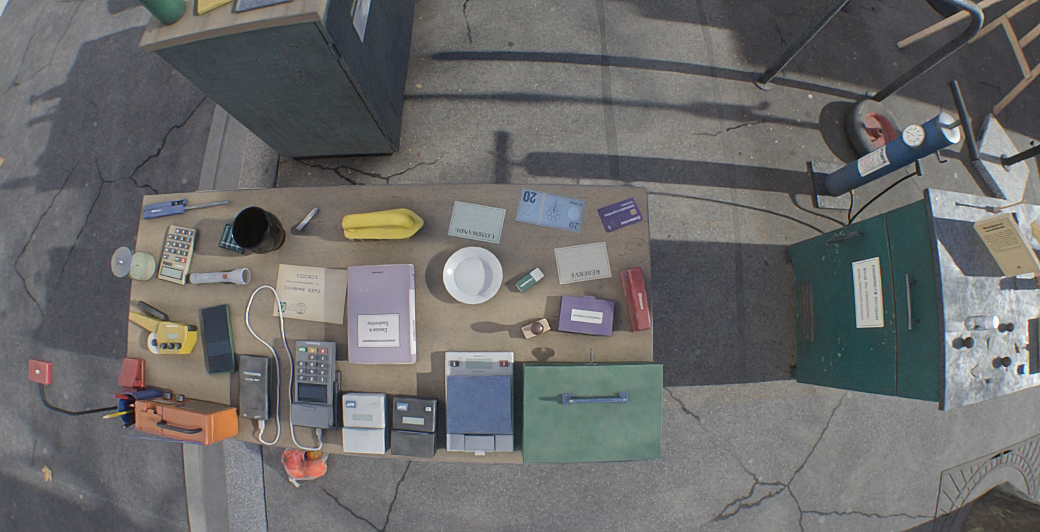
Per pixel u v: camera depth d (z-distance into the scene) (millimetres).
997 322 684
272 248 831
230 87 1056
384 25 1292
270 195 907
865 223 1108
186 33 786
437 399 826
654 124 1698
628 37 1767
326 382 806
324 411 783
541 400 754
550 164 1670
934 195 825
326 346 817
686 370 1545
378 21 1227
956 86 929
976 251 802
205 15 793
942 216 816
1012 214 819
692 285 1595
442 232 892
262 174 1673
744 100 1721
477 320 864
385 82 1363
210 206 905
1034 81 1821
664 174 1664
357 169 1671
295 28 844
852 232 1126
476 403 807
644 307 827
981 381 748
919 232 889
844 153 1686
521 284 863
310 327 862
